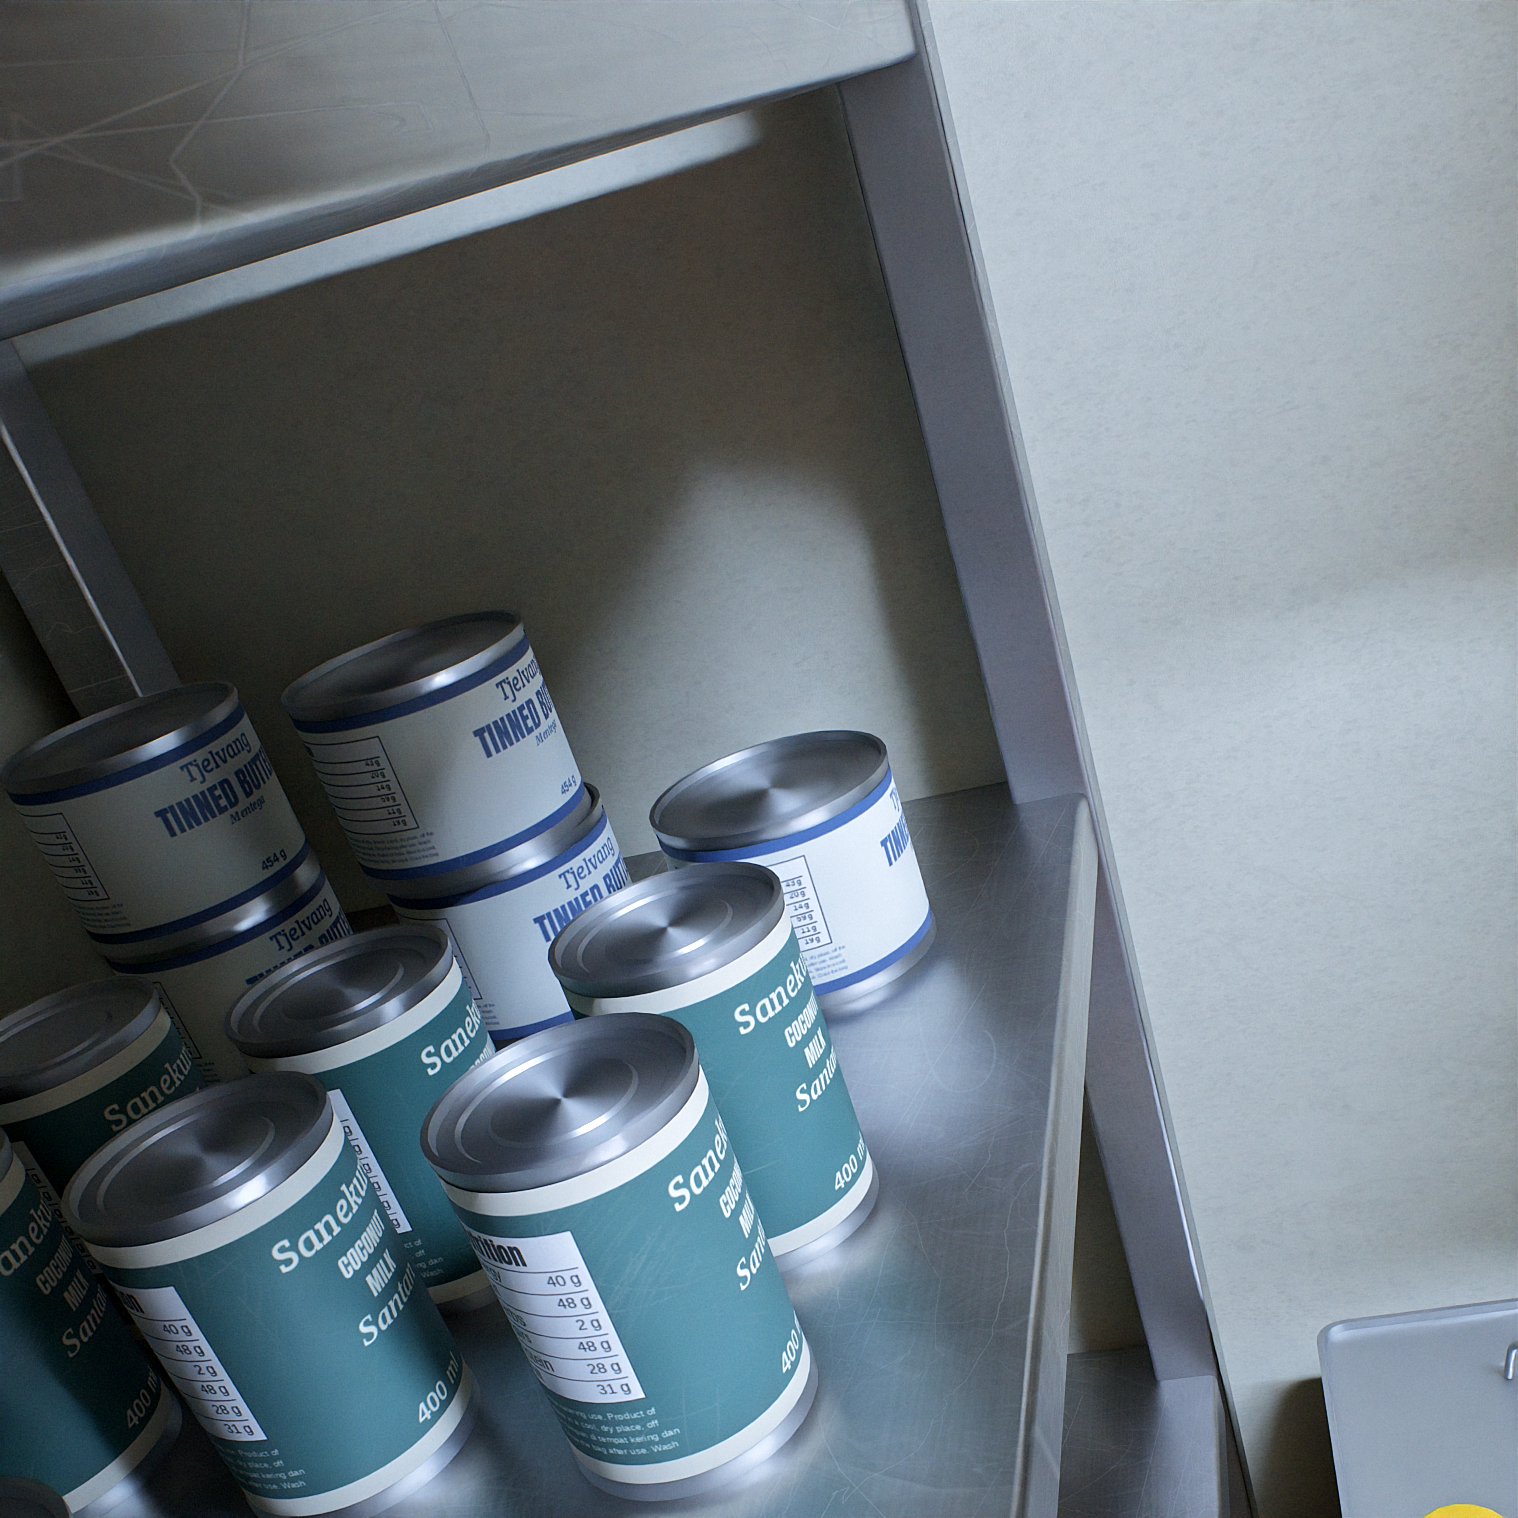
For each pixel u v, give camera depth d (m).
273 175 0.169
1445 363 0.732
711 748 0.872
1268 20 0.673
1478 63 0.672
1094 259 0.727
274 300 0.778
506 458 0.804
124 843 0.665
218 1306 0.436
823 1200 0.521
